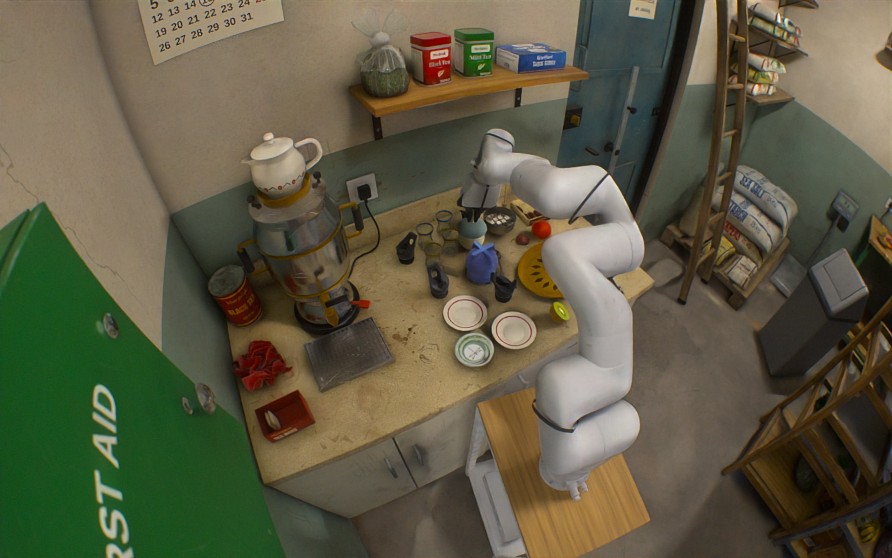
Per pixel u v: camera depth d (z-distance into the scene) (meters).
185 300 0.716
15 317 0.106
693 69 1.424
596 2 1.043
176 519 0.183
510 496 0.702
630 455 1.469
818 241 2.006
